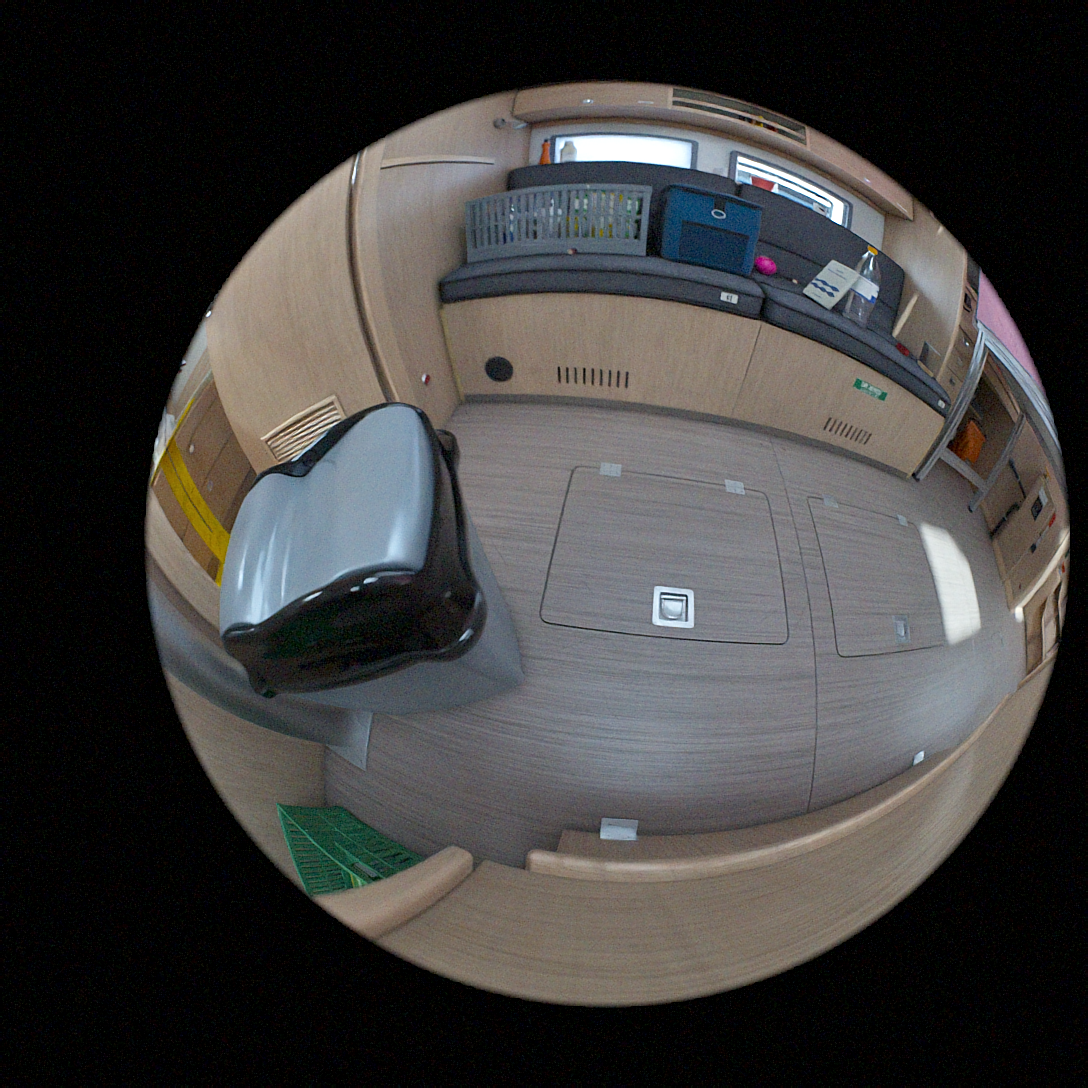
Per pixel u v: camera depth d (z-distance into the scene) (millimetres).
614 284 606
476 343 770
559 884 127
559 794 431
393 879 52
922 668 523
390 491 197
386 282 415
